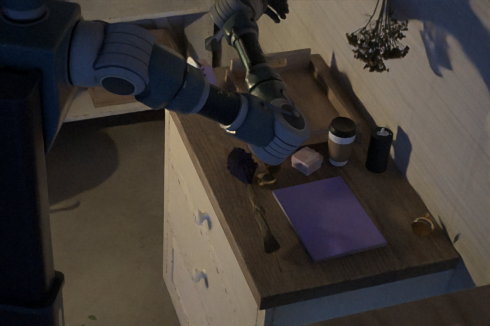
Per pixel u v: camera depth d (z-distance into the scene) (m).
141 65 1.624
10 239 1.697
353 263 2.060
